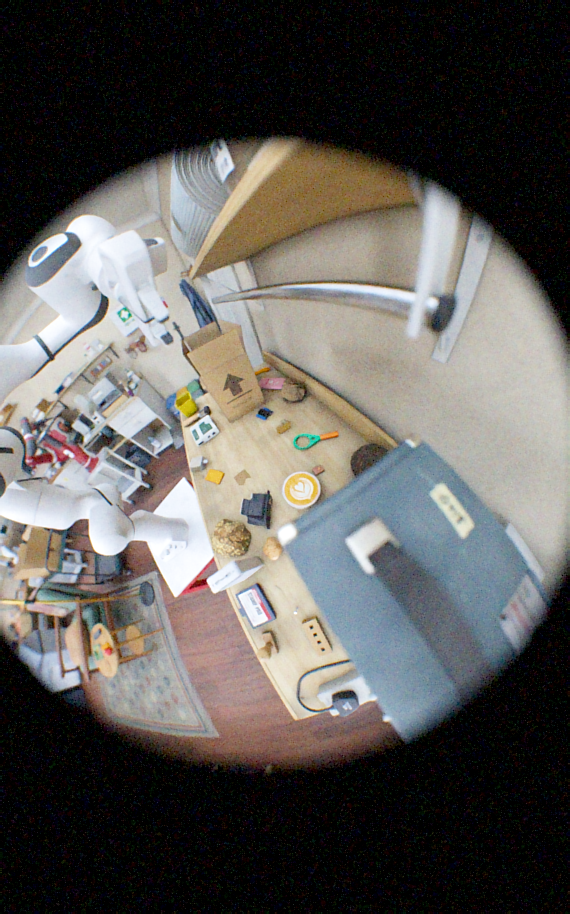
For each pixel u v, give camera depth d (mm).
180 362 1834
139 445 1798
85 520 1961
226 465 556
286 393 601
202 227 160
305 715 133
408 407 293
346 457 454
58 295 91
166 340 205
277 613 295
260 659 198
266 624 284
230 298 318
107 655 428
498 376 103
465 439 194
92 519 300
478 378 132
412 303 66
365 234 124
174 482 1778
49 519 197
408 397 279
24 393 844
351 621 78
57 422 1160
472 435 178
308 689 174
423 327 74
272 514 429
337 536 114
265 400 681
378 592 84
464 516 84
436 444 263
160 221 594
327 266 227
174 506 714
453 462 236
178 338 1604
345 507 124
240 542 386
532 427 79
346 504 125
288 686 187
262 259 346
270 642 247
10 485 131
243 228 121
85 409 1498
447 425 221
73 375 1112
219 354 438
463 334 120
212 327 598
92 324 186
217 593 1057
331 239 169
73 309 131
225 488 510
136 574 1273
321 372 530
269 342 740
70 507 247
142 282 115
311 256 232
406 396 283
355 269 189
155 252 129
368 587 88
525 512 102
